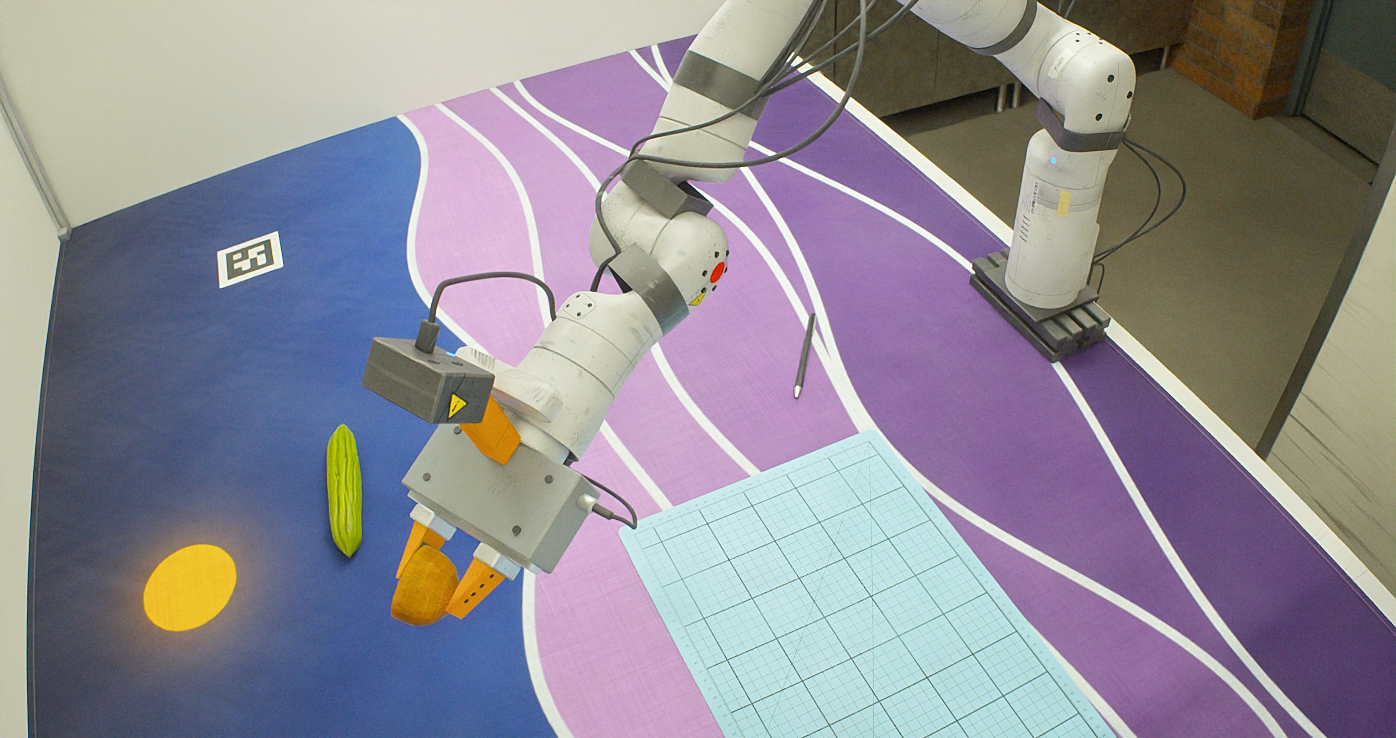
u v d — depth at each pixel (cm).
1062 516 95.9
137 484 106.5
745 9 67.1
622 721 83.4
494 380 58.6
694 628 89.6
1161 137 313.3
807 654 86.8
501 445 64.9
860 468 102.1
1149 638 84.7
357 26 151.5
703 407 110.2
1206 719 78.0
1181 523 93.8
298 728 83.6
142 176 150.4
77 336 127.8
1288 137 312.7
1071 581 90.2
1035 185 102.4
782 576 93.2
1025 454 102.1
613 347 68.7
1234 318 245.9
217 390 117.4
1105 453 101.3
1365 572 86.9
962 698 82.3
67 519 102.9
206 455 109.3
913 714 81.6
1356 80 293.6
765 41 68.1
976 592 90.1
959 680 83.6
